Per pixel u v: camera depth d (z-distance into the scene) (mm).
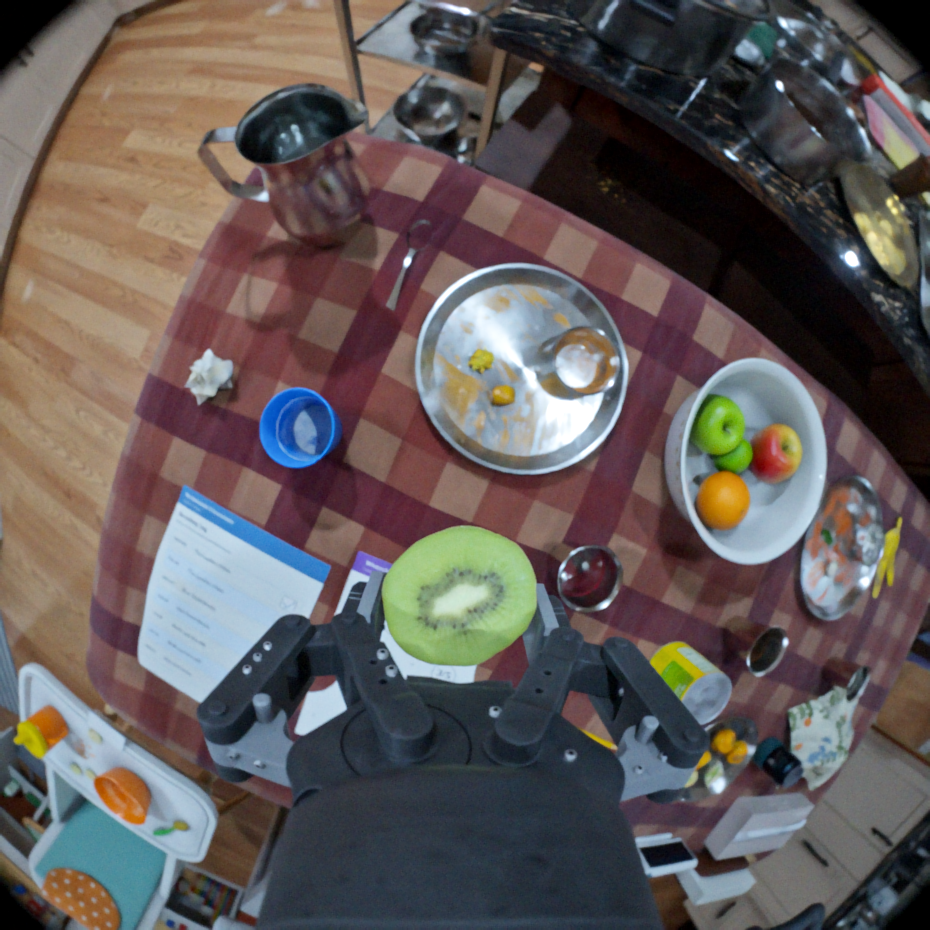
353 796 61
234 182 384
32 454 1147
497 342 505
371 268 489
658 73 335
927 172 298
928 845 590
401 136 991
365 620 148
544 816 56
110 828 630
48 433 1150
